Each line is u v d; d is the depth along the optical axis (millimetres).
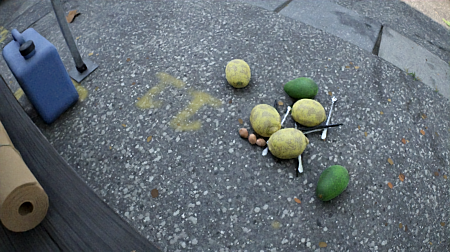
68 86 717
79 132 714
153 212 578
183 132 708
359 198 581
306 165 642
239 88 800
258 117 651
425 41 1030
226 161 655
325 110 746
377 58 905
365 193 587
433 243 477
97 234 315
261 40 947
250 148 676
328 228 543
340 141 681
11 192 254
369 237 519
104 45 967
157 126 721
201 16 1059
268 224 558
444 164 614
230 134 702
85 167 646
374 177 611
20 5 1464
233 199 596
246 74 753
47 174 367
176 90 800
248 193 604
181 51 914
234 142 687
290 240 533
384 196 577
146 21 1056
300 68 854
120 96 793
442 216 517
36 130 421
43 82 630
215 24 1017
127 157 664
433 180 587
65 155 667
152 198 599
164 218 570
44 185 355
